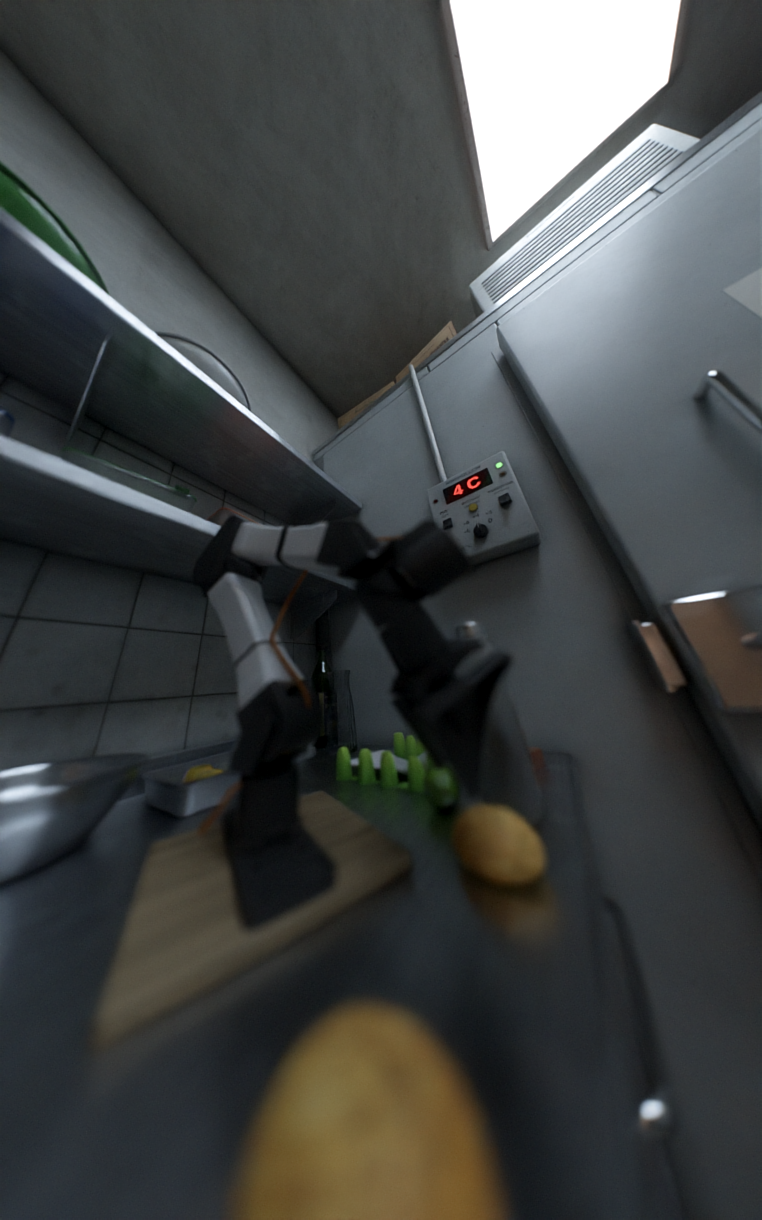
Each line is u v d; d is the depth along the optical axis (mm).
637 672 450
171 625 611
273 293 1197
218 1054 115
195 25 688
